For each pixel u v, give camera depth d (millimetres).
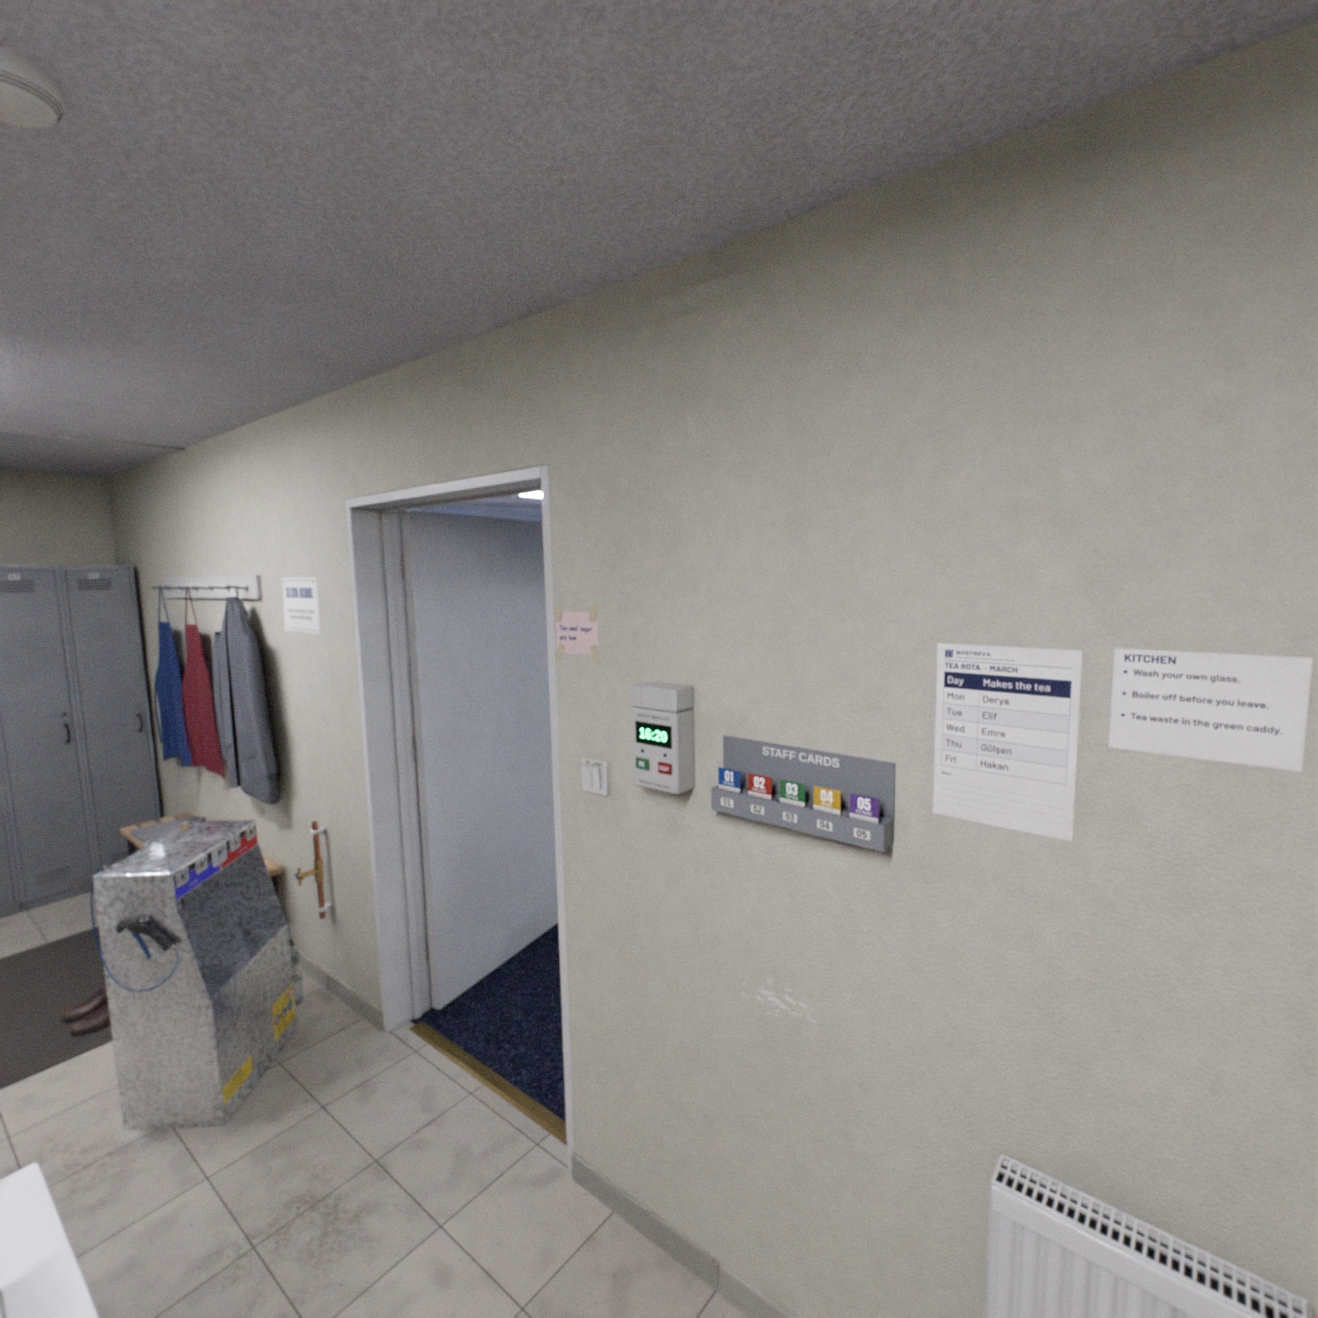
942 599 1146
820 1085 1402
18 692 3537
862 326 1180
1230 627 916
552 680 1786
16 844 3570
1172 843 983
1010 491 1064
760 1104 1505
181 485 3340
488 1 758
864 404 1193
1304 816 890
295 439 2542
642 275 1463
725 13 781
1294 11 791
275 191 1122
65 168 1047
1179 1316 947
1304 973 907
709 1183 1627
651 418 1490
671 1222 1723
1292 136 828
